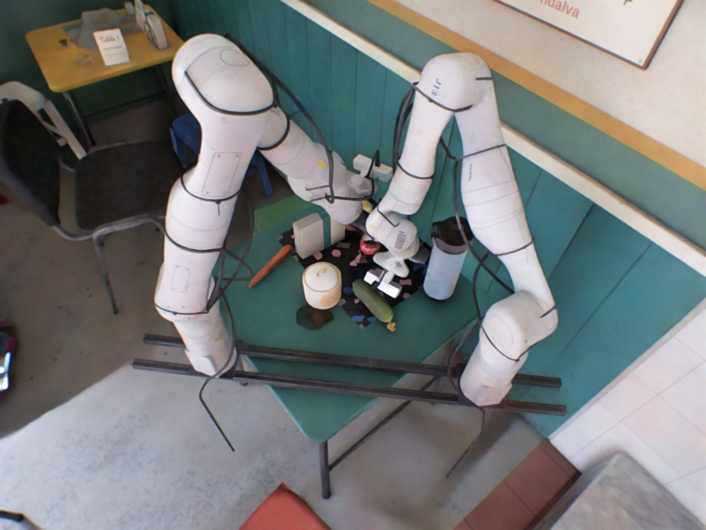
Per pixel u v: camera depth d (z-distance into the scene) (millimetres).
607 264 1101
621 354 1199
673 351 1074
